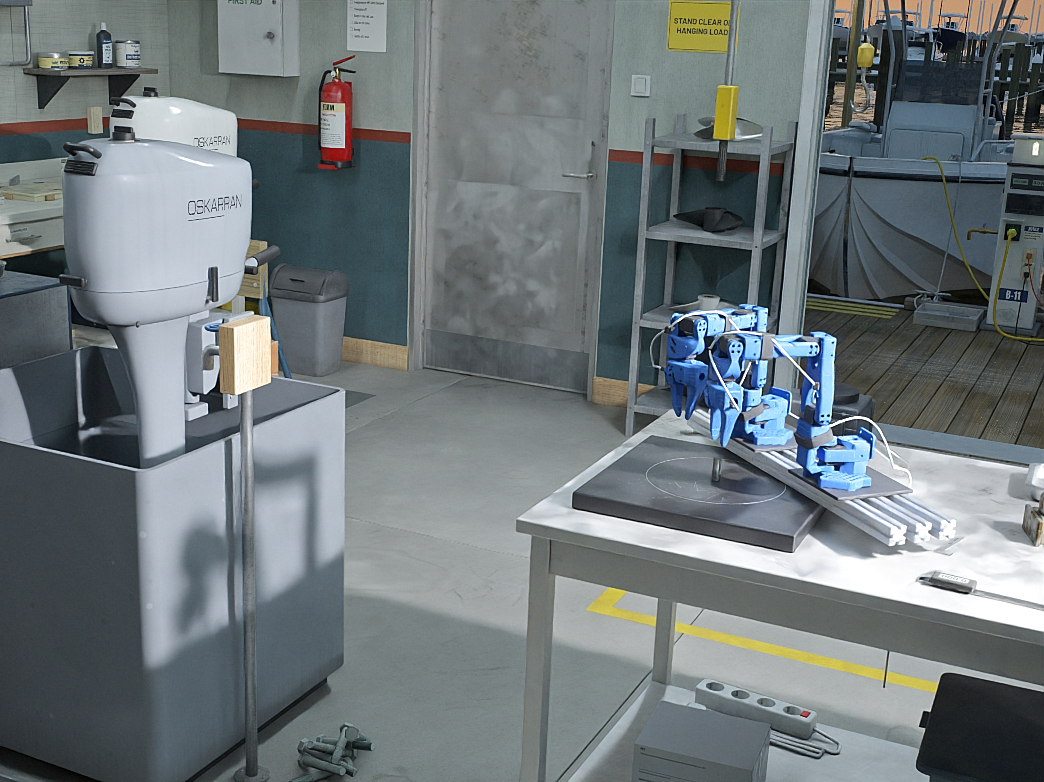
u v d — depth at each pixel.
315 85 6.272
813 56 5.163
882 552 2.098
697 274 5.660
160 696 2.703
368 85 6.148
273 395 3.271
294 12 6.183
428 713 3.264
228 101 6.508
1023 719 2.304
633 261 5.773
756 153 5.019
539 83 5.861
